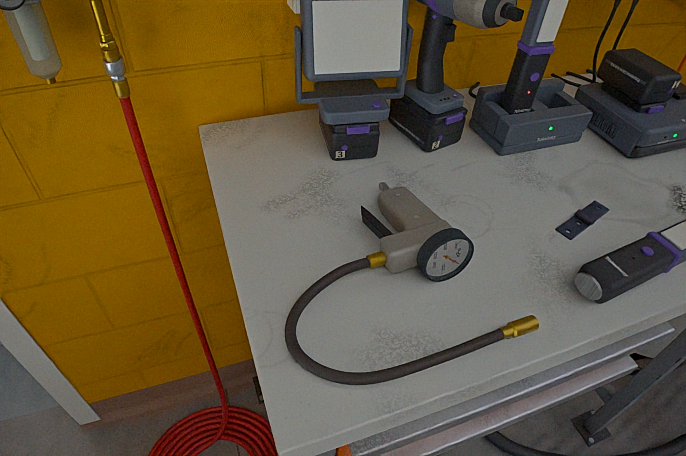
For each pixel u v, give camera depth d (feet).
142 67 2.124
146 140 2.392
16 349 3.087
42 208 2.441
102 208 2.582
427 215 1.788
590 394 4.512
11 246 2.532
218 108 2.414
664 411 4.395
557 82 2.477
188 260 3.112
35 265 2.683
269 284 1.669
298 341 1.503
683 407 4.429
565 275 1.769
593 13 2.842
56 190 2.399
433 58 2.150
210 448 3.979
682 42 3.332
